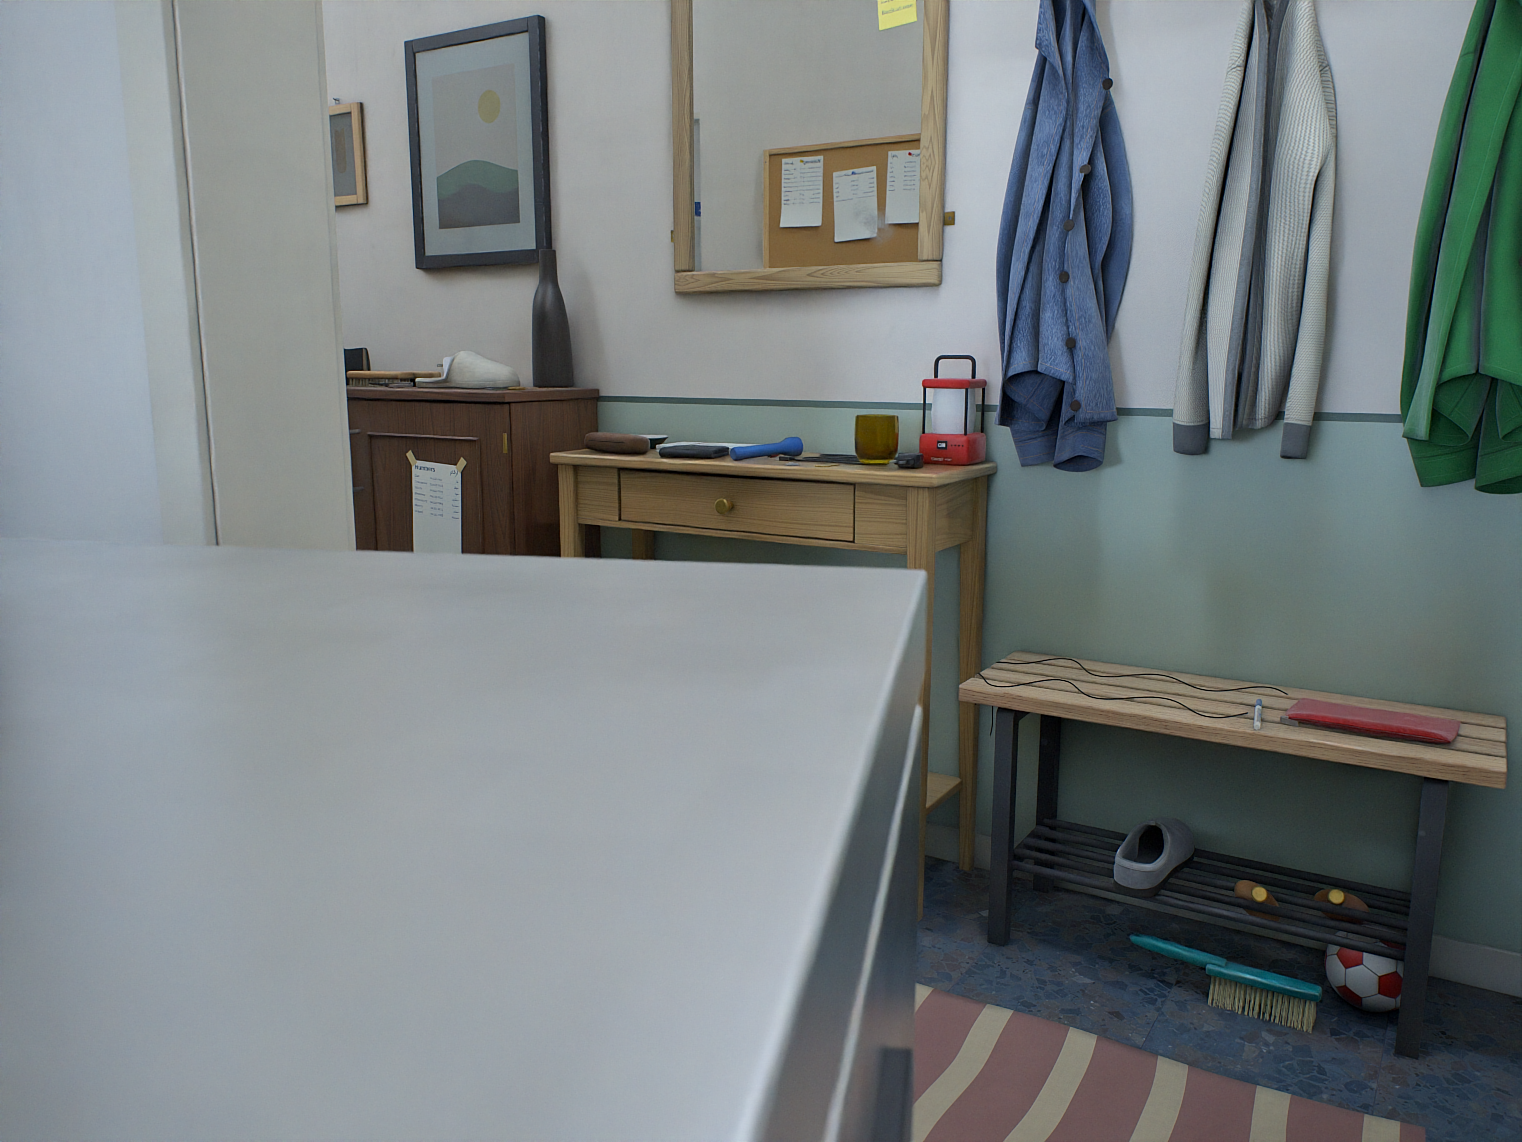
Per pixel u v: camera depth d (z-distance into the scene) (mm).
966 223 2130
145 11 983
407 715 302
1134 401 2021
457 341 2843
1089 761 2162
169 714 303
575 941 186
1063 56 1888
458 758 270
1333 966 1793
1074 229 1894
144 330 1052
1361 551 1870
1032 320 1931
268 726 293
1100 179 1915
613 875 209
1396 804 1899
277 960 180
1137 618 2075
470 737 285
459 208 2748
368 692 323
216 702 314
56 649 370
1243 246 1752
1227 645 2001
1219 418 1802
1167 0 1898
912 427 2247
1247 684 1964
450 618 414
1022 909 2132
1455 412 1668
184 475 1053
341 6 2878
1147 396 2009
